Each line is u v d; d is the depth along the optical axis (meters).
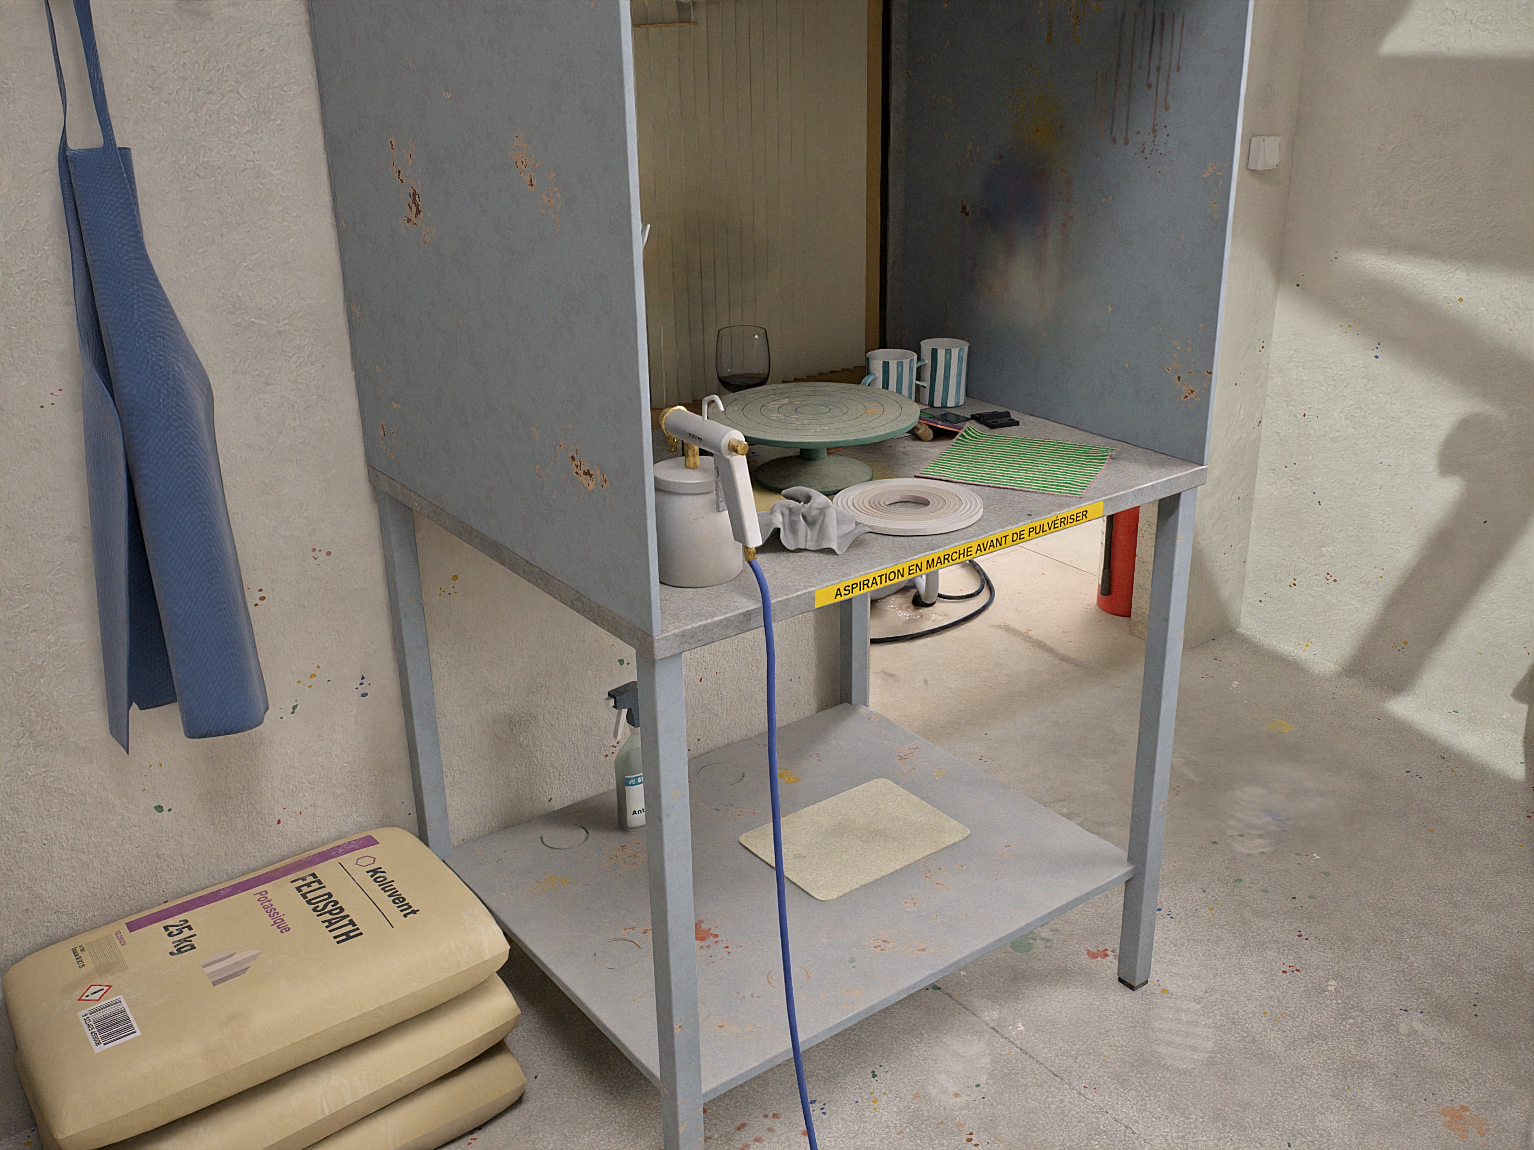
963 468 2.122
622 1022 2.050
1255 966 2.518
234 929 2.076
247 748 2.242
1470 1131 2.155
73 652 2.043
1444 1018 2.386
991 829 2.492
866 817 2.530
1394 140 3.149
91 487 1.918
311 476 2.175
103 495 1.910
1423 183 3.121
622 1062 2.323
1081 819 2.960
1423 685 3.409
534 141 1.555
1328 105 3.252
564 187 1.527
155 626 2.096
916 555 1.821
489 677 2.467
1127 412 2.212
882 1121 2.195
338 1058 2.022
